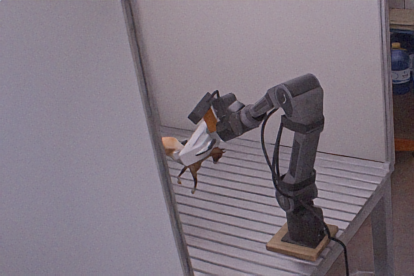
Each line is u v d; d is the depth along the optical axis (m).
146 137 0.972
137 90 0.933
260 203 1.843
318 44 1.887
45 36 0.962
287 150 2.088
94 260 1.193
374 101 1.904
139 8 2.089
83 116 1.010
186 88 2.169
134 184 1.035
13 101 1.072
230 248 1.662
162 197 1.021
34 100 1.045
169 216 1.039
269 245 1.638
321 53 1.898
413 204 3.334
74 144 1.053
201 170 2.010
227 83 2.089
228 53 2.031
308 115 1.421
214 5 1.966
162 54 2.142
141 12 2.094
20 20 0.970
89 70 0.956
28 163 1.138
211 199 1.865
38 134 1.084
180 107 2.221
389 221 2.047
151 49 2.151
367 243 3.078
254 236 1.701
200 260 1.637
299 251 1.610
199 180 1.959
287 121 1.431
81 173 1.082
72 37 0.938
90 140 1.031
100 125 1.003
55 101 1.023
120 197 1.067
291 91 1.396
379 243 2.071
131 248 1.122
